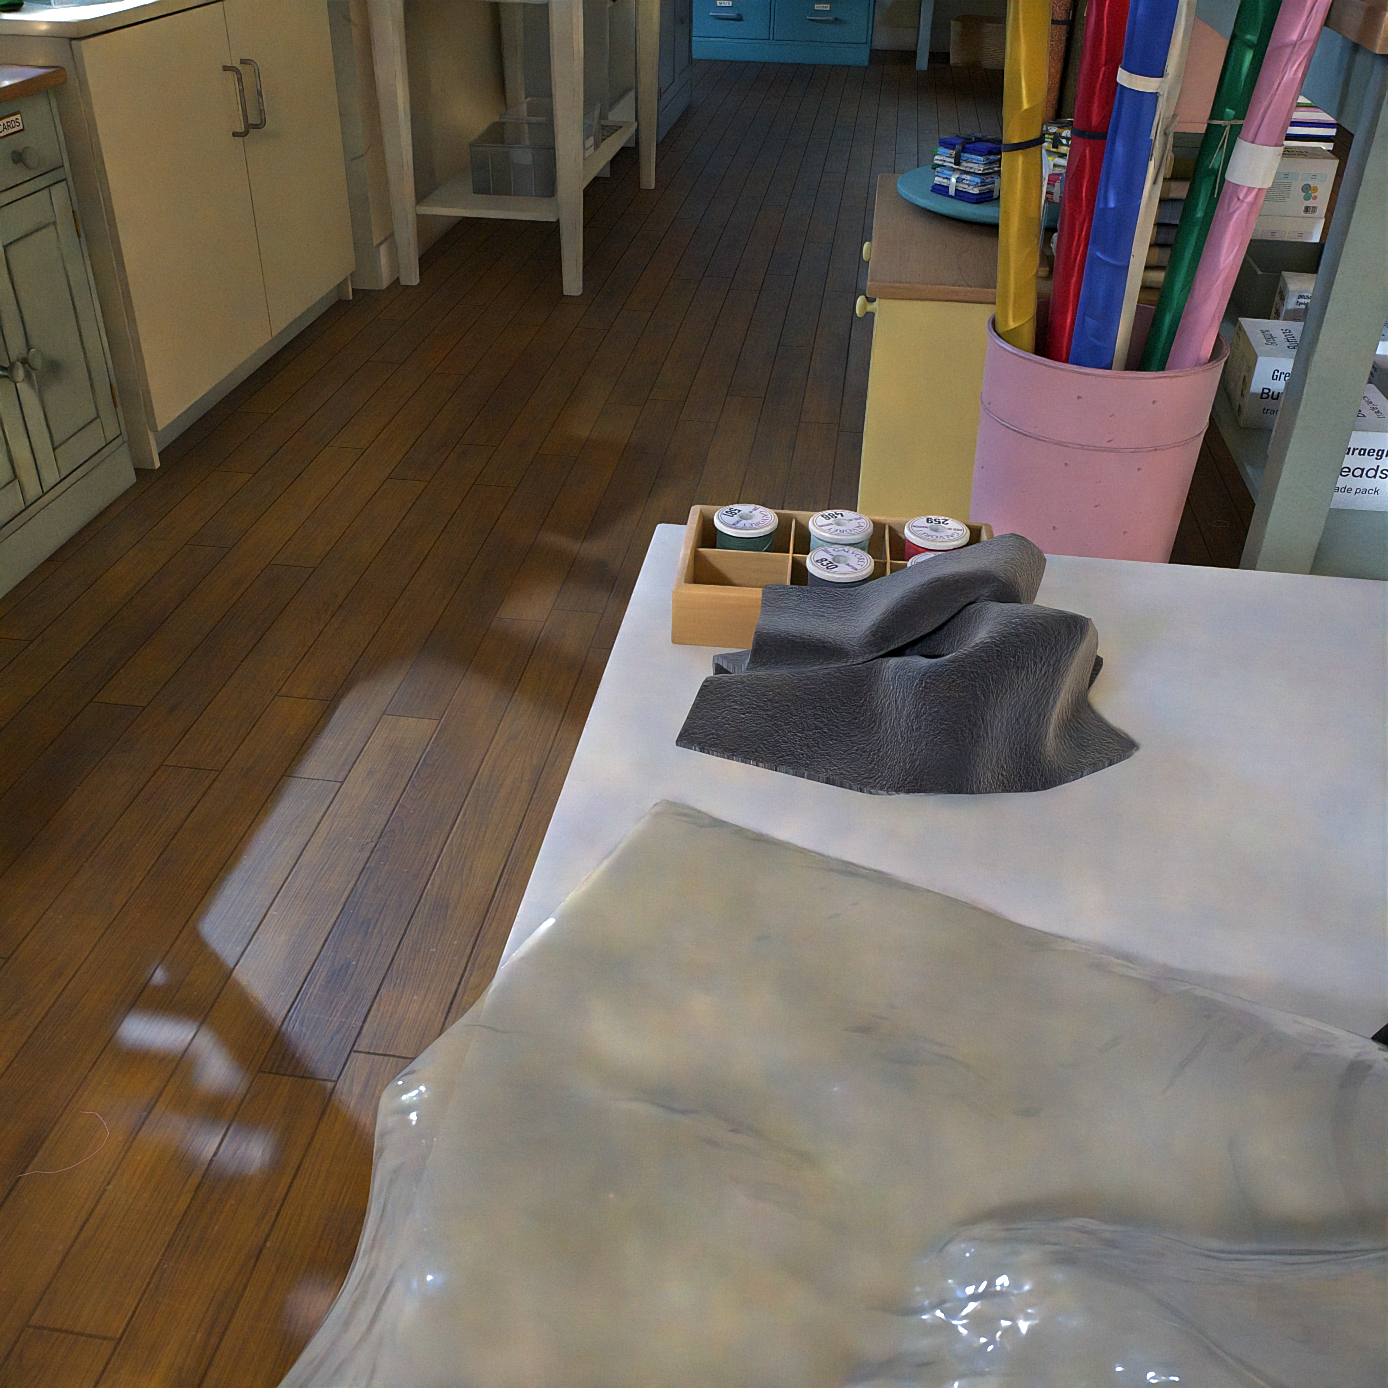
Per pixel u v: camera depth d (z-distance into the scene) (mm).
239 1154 1283
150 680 1964
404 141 3377
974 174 2198
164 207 2480
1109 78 1717
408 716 1899
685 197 4422
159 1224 1219
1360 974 463
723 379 3033
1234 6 2195
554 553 2318
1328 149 4117
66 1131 1302
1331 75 1680
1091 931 478
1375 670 628
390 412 2834
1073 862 509
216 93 2633
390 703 1926
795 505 2494
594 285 3602
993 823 528
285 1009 1437
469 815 1717
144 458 2565
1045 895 494
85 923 1541
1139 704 600
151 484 2518
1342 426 1672
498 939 1531
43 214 2171
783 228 4122
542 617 2136
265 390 2925
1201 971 463
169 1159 1277
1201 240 1748
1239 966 465
